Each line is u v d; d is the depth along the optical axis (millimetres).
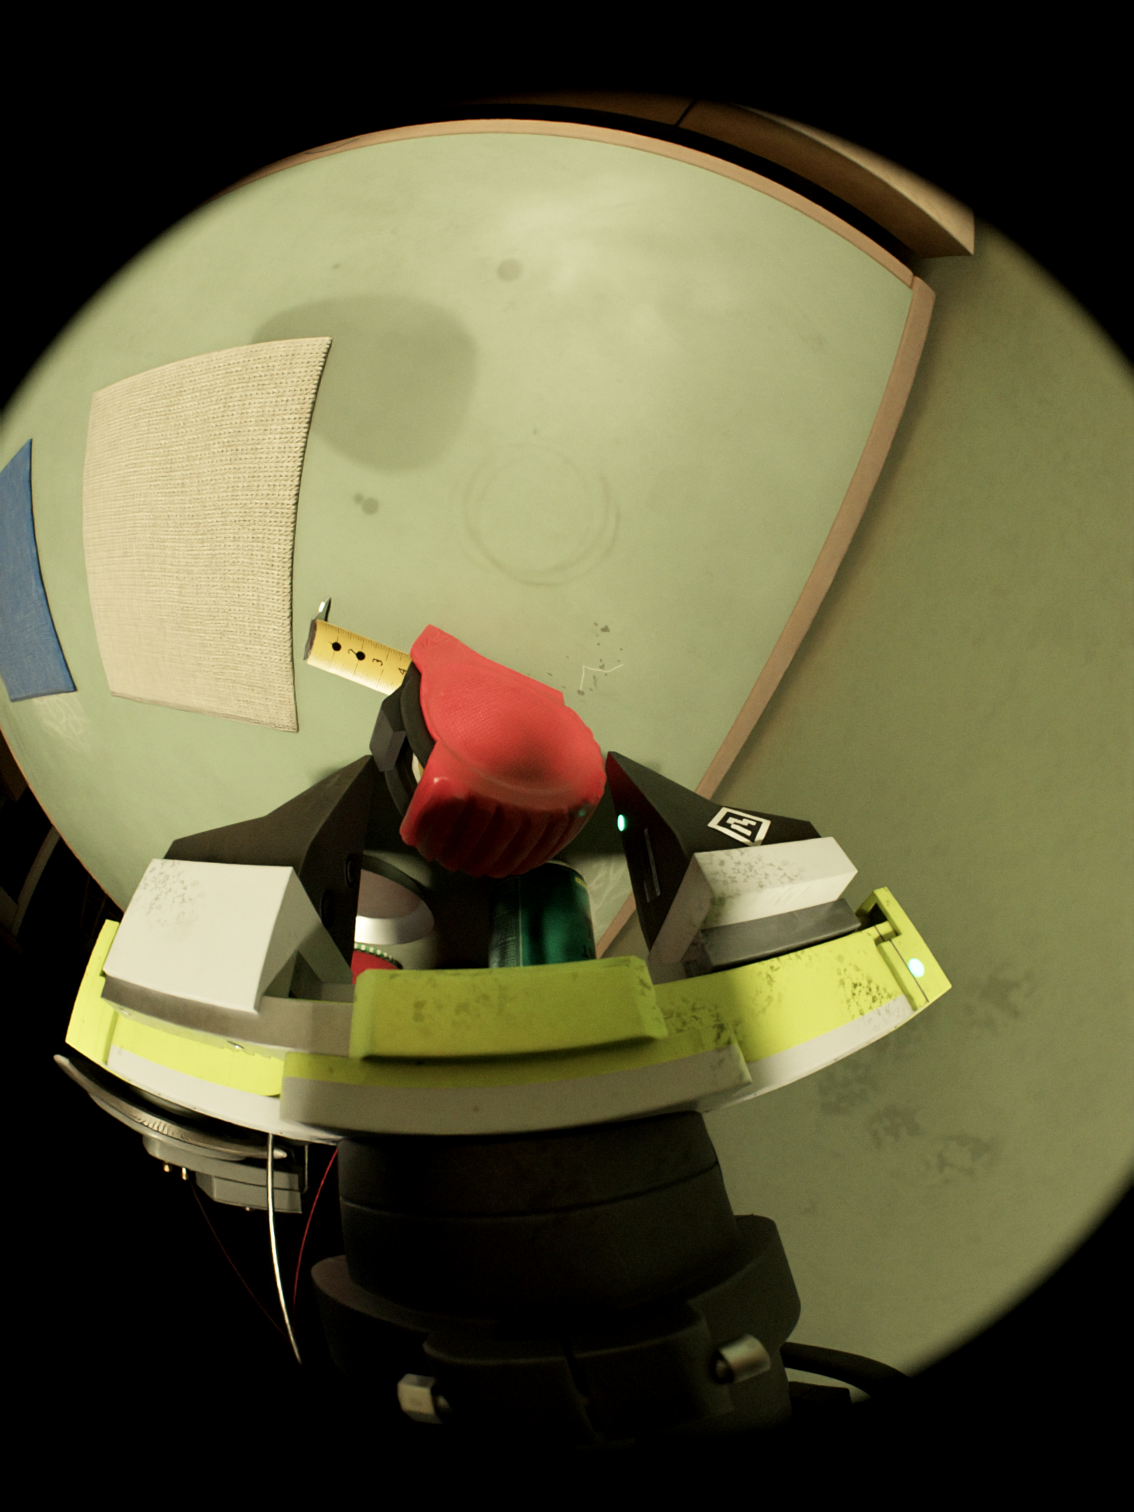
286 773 181
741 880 73
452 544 123
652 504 120
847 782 139
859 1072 101
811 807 157
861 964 70
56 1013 892
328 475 97
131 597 97
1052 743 61
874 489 118
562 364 85
